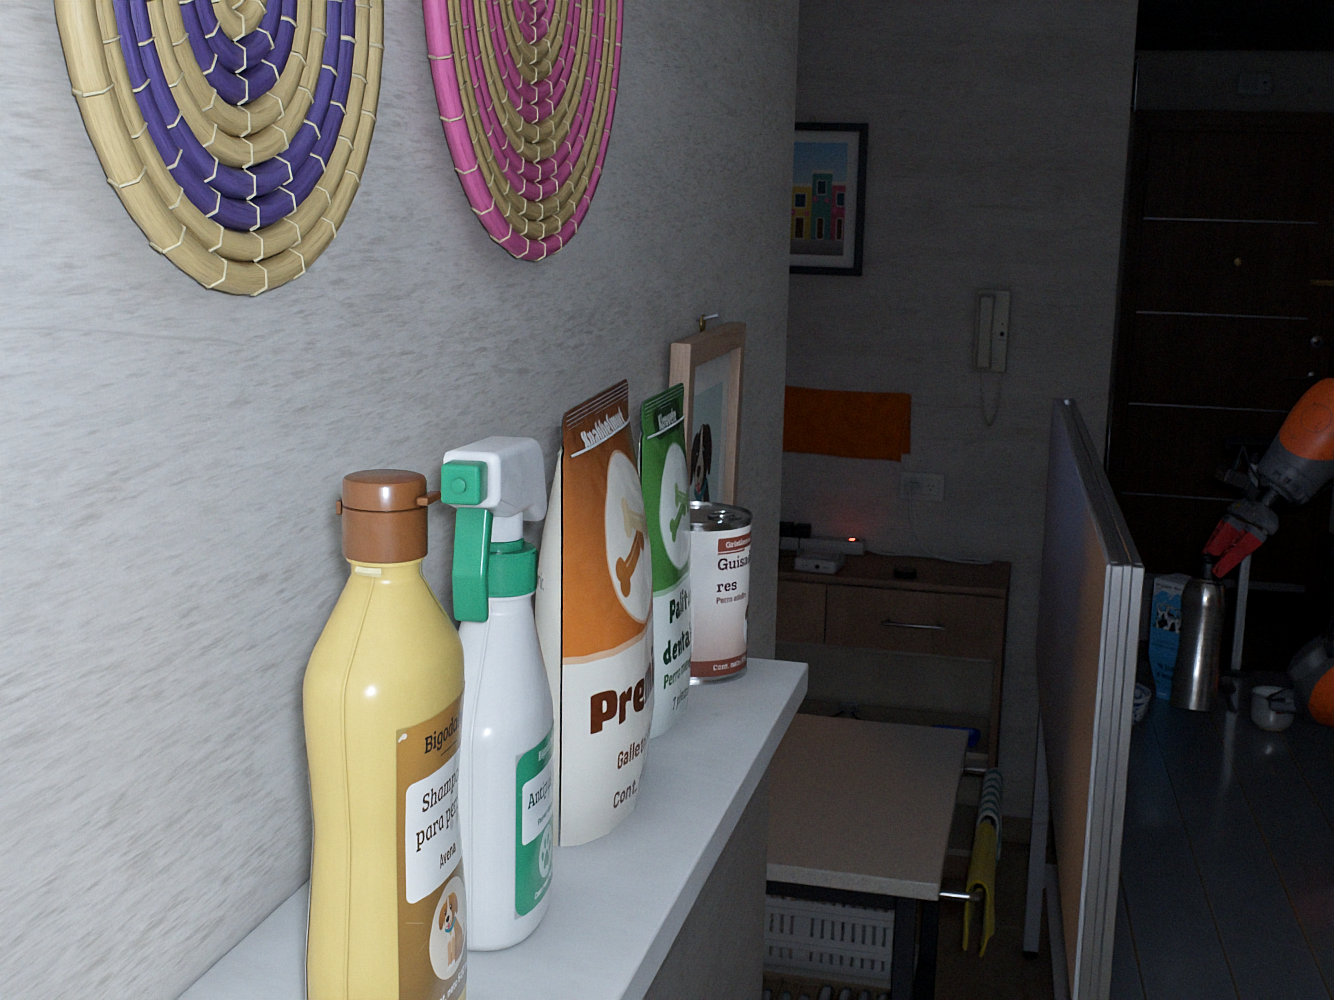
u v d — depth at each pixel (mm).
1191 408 7374
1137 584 1988
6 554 518
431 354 856
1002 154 4188
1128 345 7388
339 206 695
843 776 2854
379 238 782
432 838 574
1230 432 7352
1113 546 2098
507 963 673
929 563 4322
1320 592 7366
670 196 1341
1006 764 4473
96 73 517
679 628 968
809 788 2793
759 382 1797
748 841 1933
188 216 578
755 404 1782
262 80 634
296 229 660
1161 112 7166
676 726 972
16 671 528
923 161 4239
